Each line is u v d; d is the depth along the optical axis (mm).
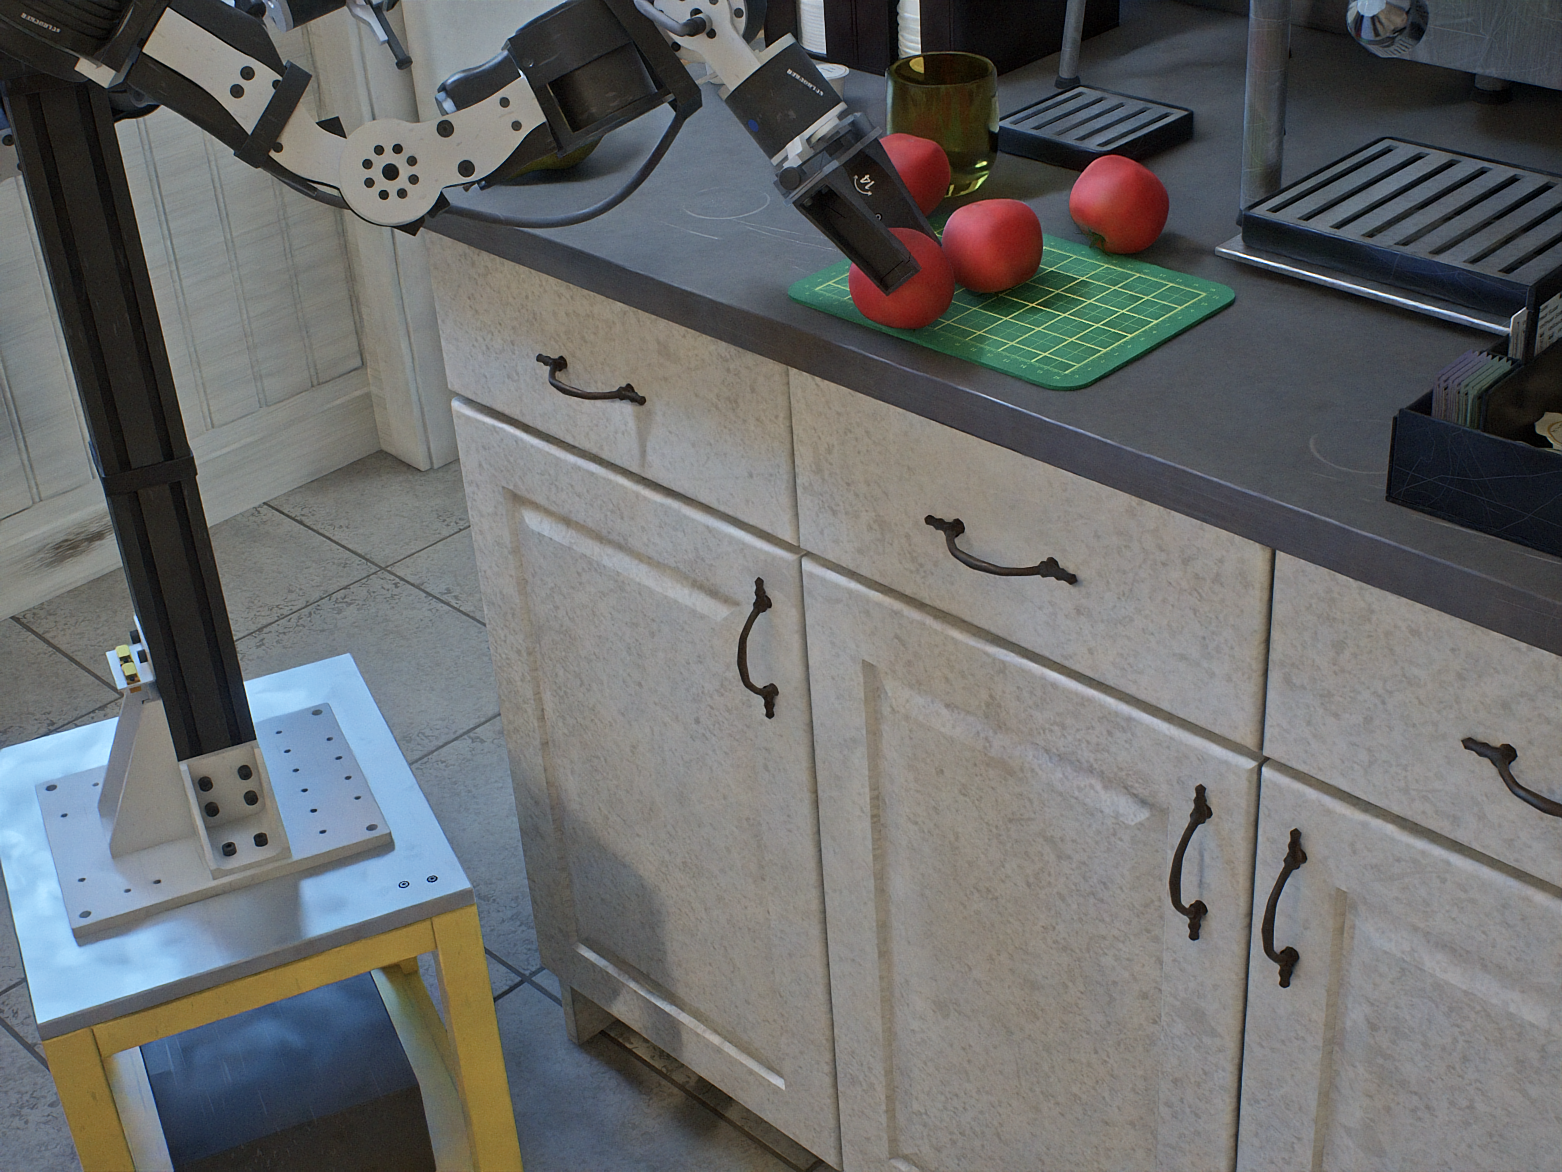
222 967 1547
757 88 1282
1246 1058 1391
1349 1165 1363
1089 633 1332
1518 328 1155
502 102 1246
